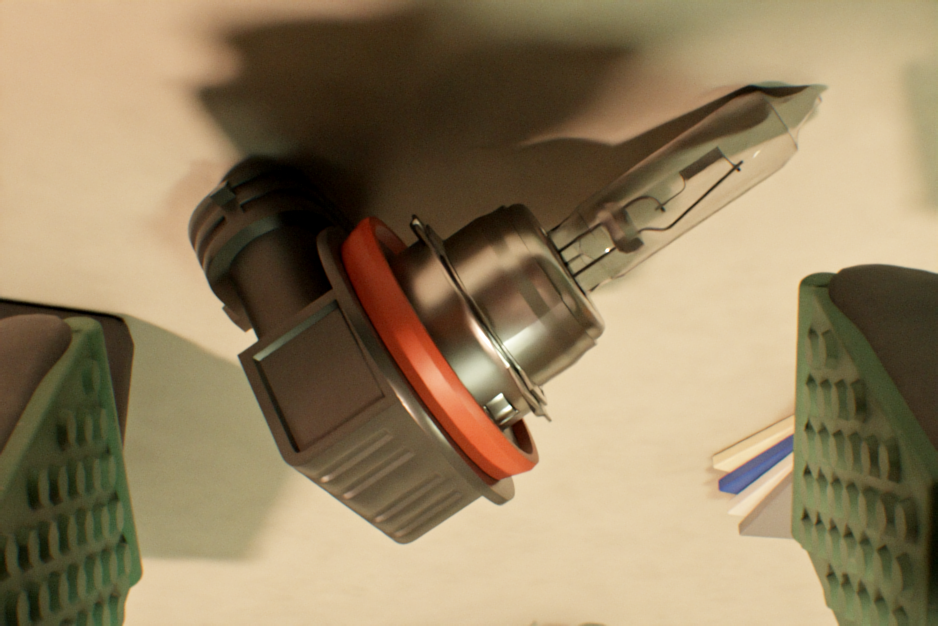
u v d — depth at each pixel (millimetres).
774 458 225
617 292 191
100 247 181
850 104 158
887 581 110
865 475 115
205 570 276
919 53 151
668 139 163
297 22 146
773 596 291
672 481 243
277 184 163
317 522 256
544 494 247
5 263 184
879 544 112
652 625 305
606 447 231
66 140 162
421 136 162
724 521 258
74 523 118
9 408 114
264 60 151
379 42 149
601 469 238
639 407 219
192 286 189
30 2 143
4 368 119
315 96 156
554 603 293
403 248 166
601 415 222
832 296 125
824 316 124
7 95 155
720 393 216
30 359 120
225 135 162
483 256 151
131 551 136
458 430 147
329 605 293
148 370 208
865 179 170
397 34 148
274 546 266
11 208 173
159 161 166
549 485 244
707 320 197
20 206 173
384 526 159
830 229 179
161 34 147
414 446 151
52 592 113
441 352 145
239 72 153
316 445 146
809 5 145
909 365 113
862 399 113
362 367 149
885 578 109
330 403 148
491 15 145
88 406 126
